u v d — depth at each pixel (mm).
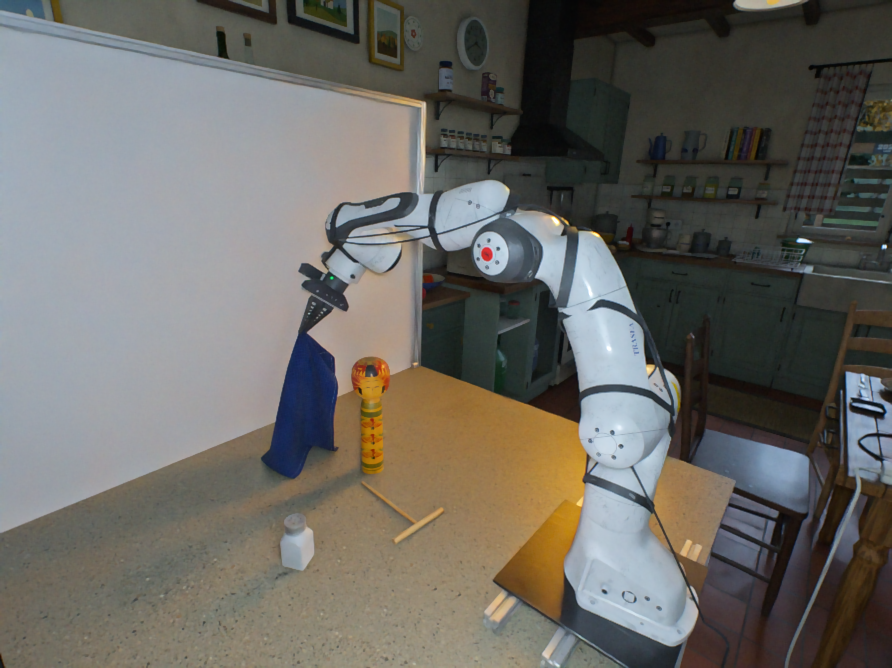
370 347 1632
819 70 3367
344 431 1355
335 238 957
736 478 1666
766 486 1627
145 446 1119
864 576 1276
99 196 938
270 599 814
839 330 3179
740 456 1803
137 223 1000
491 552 933
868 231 3472
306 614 789
